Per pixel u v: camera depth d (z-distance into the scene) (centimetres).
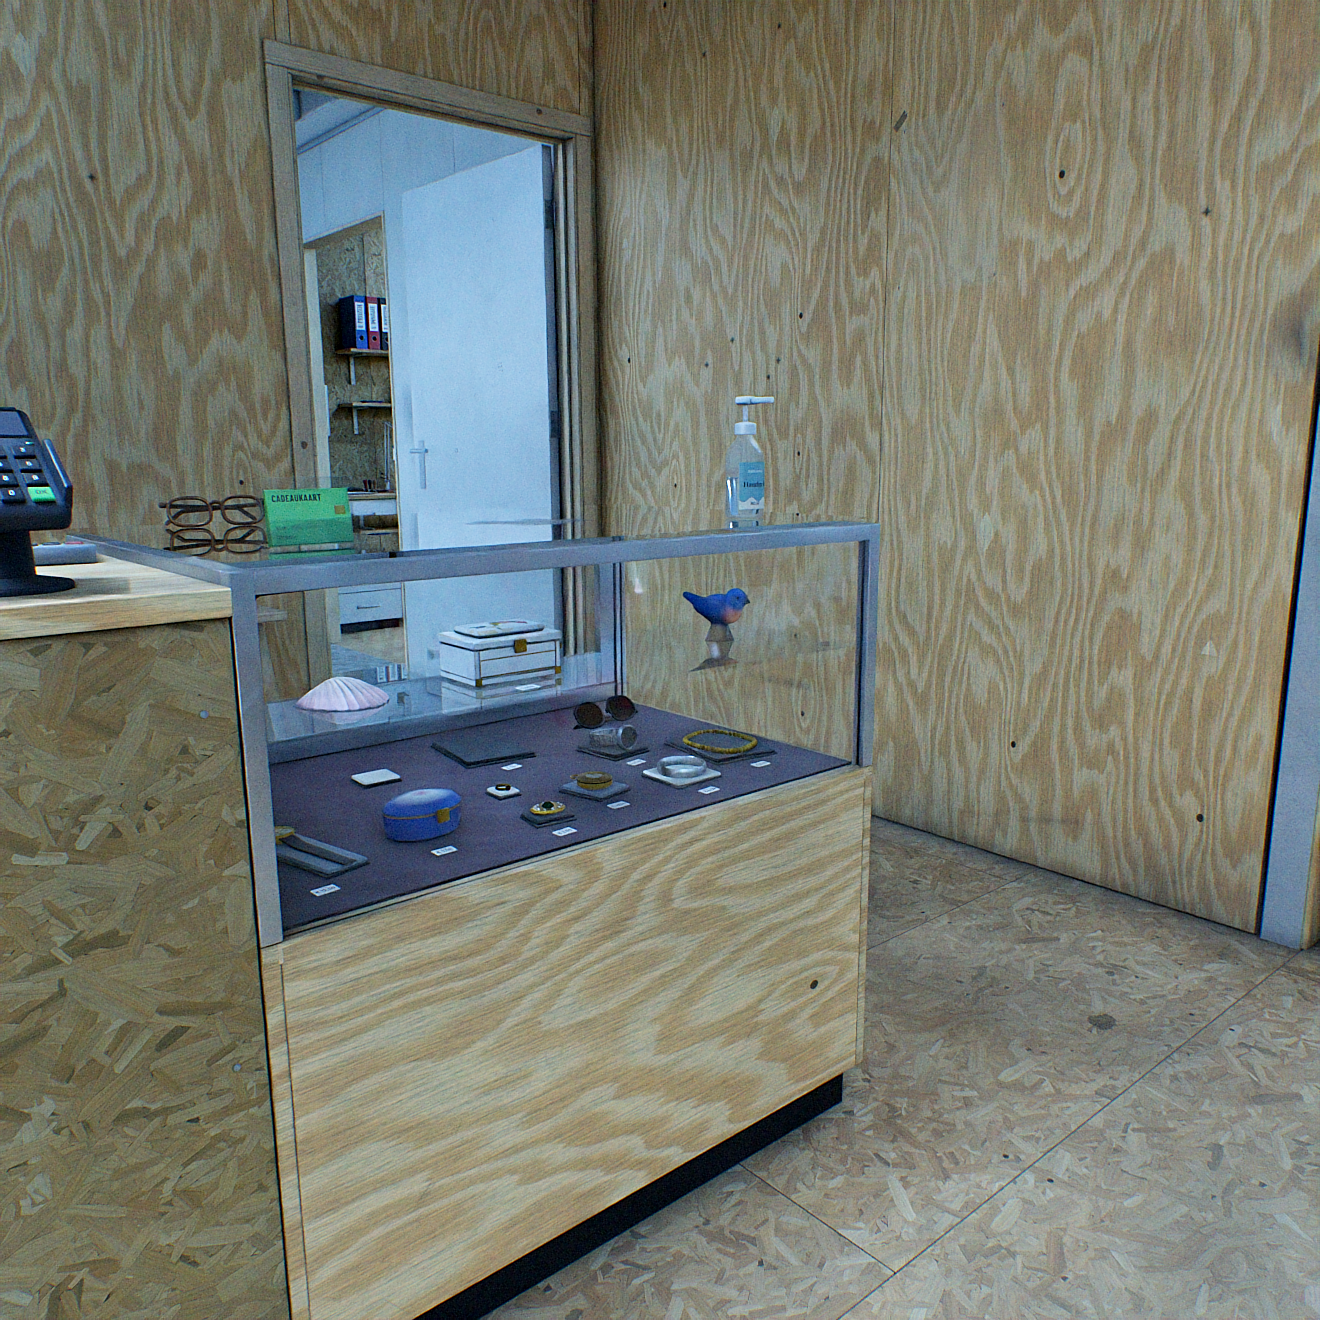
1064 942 224.6
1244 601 219.6
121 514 277.7
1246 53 206.1
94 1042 91.6
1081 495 243.1
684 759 153.2
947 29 253.0
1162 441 227.9
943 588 274.5
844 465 293.5
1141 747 240.3
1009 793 267.7
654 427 351.0
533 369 374.0
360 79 300.5
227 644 94.1
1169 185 220.0
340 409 654.5
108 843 90.0
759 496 151.2
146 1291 97.8
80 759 87.7
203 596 91.1
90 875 89.5
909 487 278.3
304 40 290.2
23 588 87.7
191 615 90.7
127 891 91.6
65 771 87.1
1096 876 252.8
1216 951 220.2
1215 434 219.6
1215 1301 129.9
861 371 285.0
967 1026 192.1
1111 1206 146.3
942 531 272.5
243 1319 104.5
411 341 430.2
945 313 263.5
